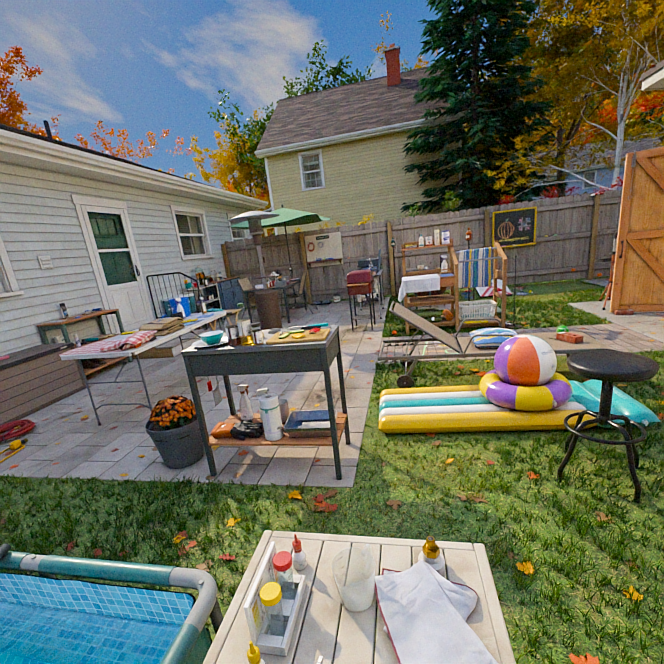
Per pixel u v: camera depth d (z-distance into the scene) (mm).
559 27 14021
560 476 1986
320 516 1965
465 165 12040
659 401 2711
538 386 2493
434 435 2605
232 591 1552
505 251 8408
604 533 1649
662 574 1434
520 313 5829
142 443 3026
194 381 2261
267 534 857
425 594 645
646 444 2235
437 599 634
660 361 3409
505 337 3276
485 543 1652
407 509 1939
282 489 2227
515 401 2477
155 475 2536
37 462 2920
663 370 3214
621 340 4078
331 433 2160
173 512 2096
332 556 775
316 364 2056
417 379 3681
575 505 1806
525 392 2460
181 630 813
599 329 4559
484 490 2011
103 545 1945
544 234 8150
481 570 702
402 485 2132
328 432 2244
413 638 585
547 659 1202
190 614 851
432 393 2985
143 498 2303
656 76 5025
